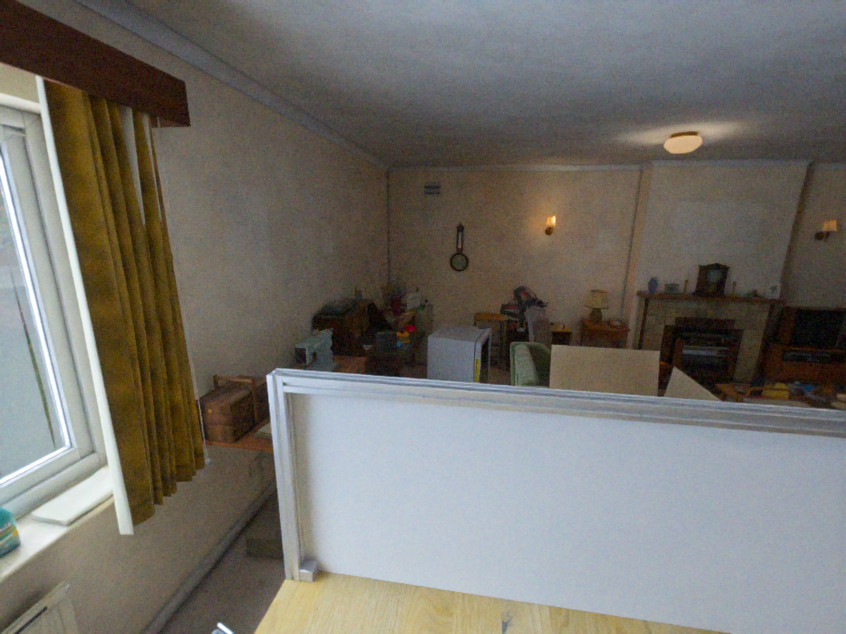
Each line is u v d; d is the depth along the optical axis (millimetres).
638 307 4447
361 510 984
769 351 4341
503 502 915
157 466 1362
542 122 2688
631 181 4414
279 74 1905
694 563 878
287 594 985
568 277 4779
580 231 4629
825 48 1544
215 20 1408
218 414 1692
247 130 2053
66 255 1319
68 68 980
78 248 1103
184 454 1499
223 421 1697
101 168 1104
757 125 2674
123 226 1185
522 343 2390
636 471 846
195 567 1837
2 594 1084
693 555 873
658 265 4306
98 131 1116
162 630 1634
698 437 806
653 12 1309
